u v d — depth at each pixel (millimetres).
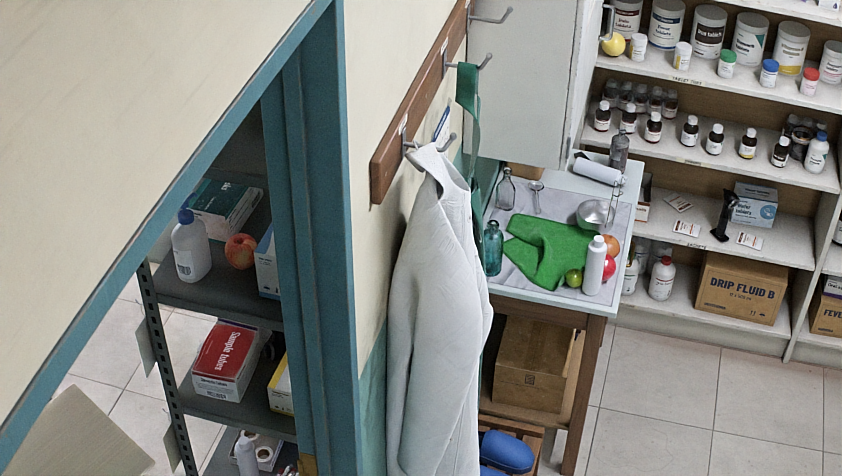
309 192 1548
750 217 3438
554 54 2218
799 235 3421
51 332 794
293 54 1383
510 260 2838
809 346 3559
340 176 1516
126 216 888
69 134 767
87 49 766
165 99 918
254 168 1812
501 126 2380
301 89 1423
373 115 1631
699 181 3541
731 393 3501
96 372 3536
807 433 3360
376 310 1909
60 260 789
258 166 1817
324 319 1729
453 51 2053
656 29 3085
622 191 3080
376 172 1668
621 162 3105
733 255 3520
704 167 3498
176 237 2040
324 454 1963
